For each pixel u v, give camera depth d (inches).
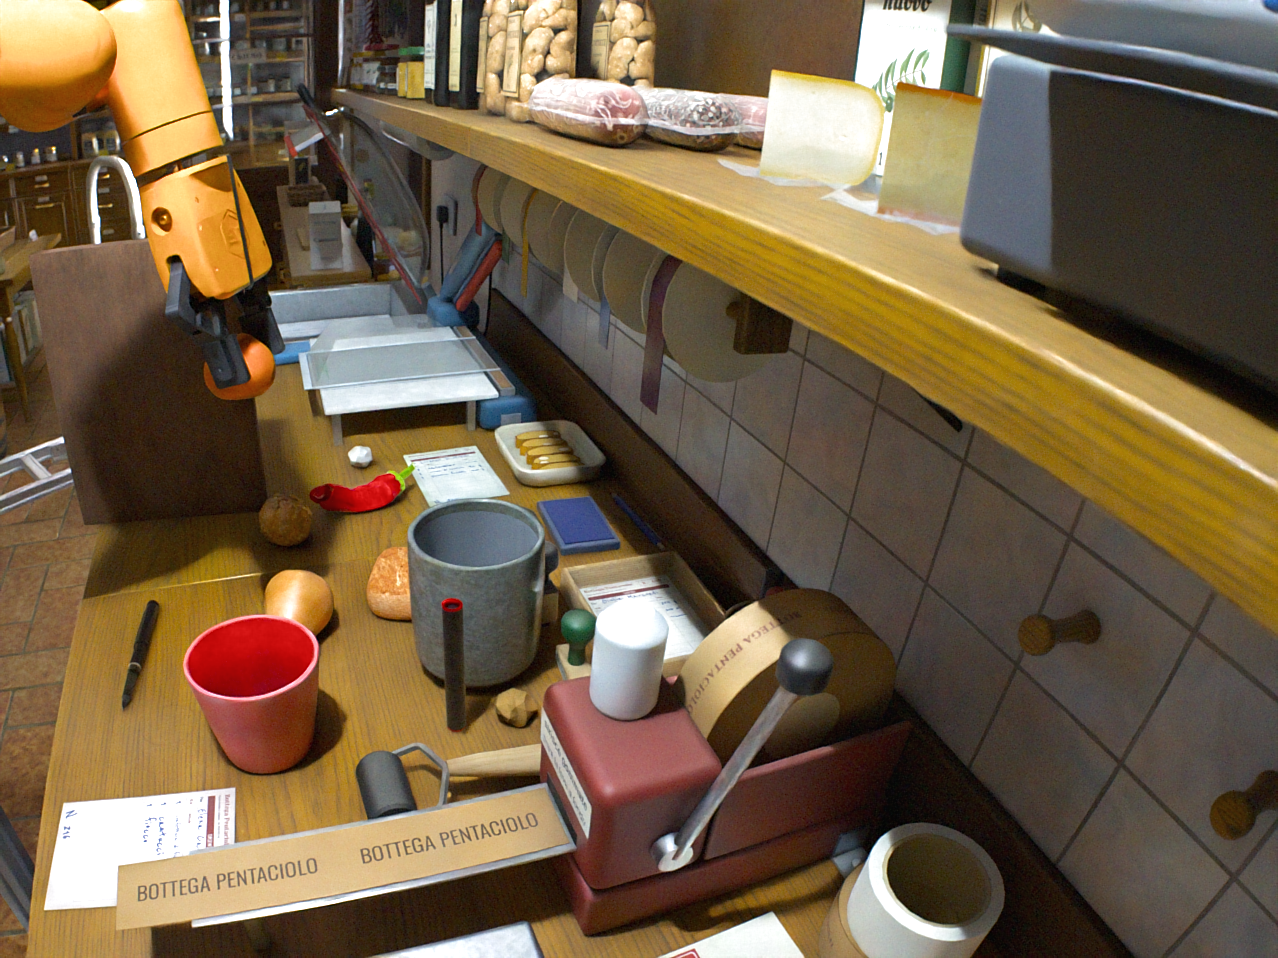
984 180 9.15
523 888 22.13
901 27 16.45
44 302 30.48
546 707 20.80
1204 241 6.53
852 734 22.23
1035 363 7.11
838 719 21.53
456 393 46.03
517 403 46.77
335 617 32.00
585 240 25.97
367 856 19.22
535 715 28.19
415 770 25.63
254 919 18.82
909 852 19.91
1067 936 17.85
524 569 26.48
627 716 19.74
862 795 22.26
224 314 23.19
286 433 45.98
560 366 48.82
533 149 19.50
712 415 33.46
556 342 50.07
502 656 27.74
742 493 32.11
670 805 18.72
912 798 23.74
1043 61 7.49
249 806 23.66
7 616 83.24
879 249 10.45
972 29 6.83
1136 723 16.21
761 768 19.78
